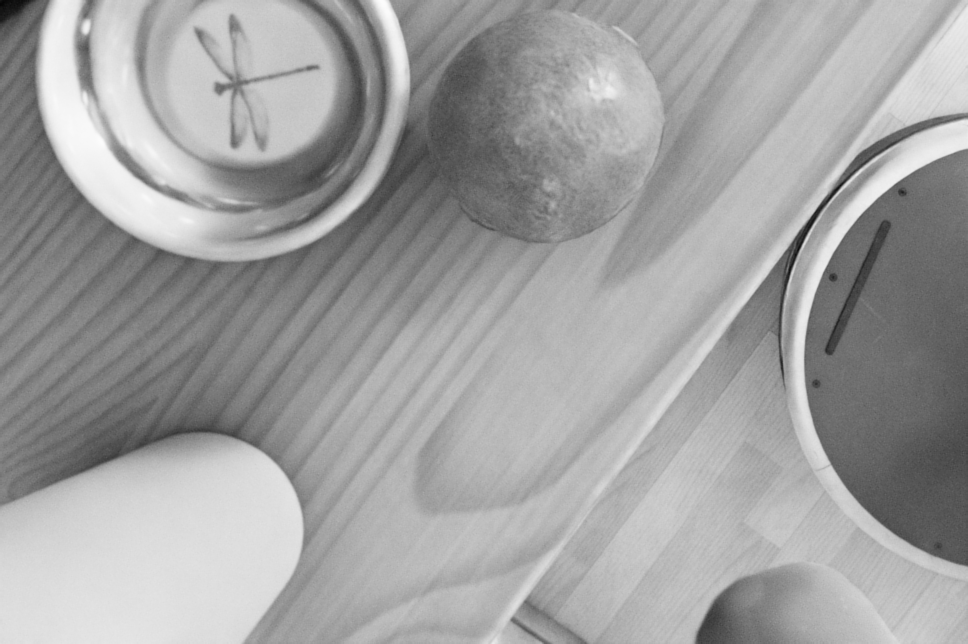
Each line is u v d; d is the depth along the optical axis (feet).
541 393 0.860
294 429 0.858
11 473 0.856
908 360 3.077
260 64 0.805
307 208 0.794
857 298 3.054
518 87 0.664
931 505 3.115
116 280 0.845
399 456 0.862
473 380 0.858
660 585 3.935
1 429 0.853
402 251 0.848
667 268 0.853
